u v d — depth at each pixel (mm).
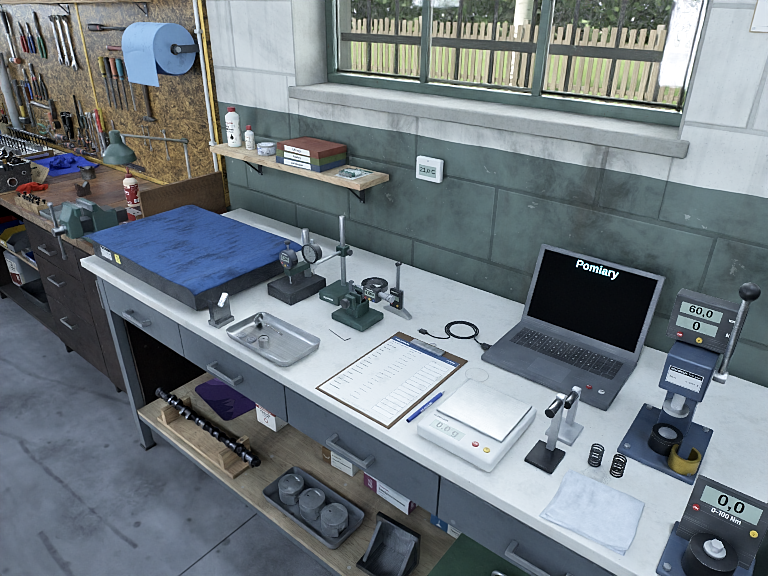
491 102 1707
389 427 1194
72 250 2342
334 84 2044
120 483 2192
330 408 1278
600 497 1021
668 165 1315
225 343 1487
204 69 2244
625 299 1400
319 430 1403
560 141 1461
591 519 979
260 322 1570
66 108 3211
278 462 2013
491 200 1659
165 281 1671
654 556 918
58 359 2946
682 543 926
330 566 1658
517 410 1186
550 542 1030
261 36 2016
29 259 2909
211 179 2409
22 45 3267
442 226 1810
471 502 1131
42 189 2733
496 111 1564
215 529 2007
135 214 2329
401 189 1862
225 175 2462
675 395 1069
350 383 1328
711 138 1237
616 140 1349
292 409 1450
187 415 2096
